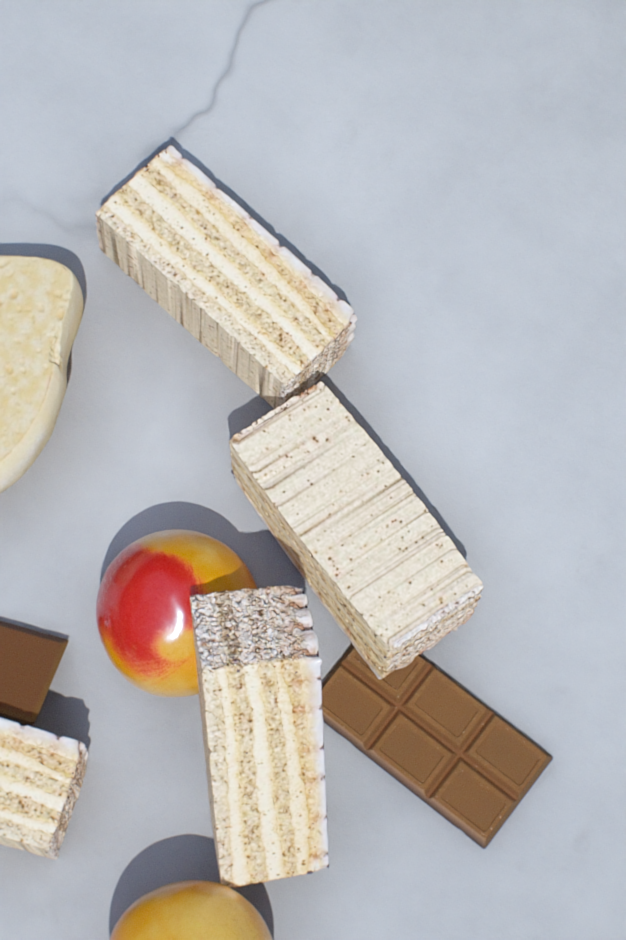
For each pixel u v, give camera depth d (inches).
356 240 38.21
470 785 35.76
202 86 38.81
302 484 35.25
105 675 36.38
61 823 34.47
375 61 38.99
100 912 35.50
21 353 35.65
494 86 38.93
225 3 39.18
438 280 38.08
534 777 35.90
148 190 36.41
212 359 37.66
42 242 38.08
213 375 37.60
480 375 37.70
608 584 36.91
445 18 39.20
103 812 35.86
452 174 38.53
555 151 38.67
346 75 38.91
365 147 38.61
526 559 36.98
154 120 38.64
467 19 39.21
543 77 38.99
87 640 36.51
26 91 38.71
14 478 35.41
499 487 37.26
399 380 37.65
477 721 35.99
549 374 37.73
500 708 36.39
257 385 37.08
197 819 35.87
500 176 38.54
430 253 38.19
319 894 35.64
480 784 35.76
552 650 36.63
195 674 34.37
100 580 36.74
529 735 36.30
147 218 36.28
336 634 36.62
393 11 39.21
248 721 32.65
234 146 38.56
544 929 35.59
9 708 35.00
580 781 36.15
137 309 37.84
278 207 38.32
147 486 37.13
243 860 34.13
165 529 36.96
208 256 36.13
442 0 39.28
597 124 38.80
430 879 35.73
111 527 36.95
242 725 32.67
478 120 38.77
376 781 36.07
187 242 36.19
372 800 36.00
